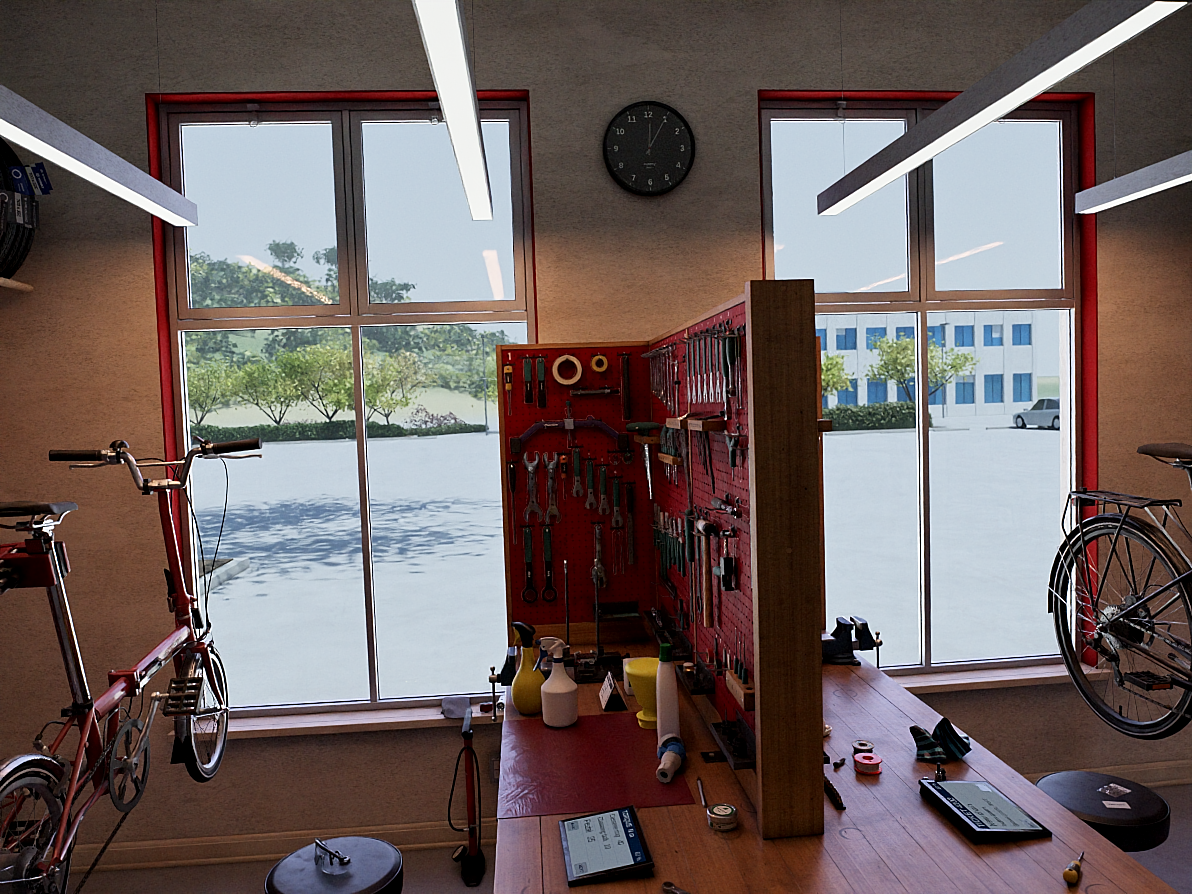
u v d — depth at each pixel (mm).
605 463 3340
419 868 3345
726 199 3493
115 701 2037
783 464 1790
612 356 3322
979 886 1620
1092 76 3609
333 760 3463
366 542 3529
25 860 1619
